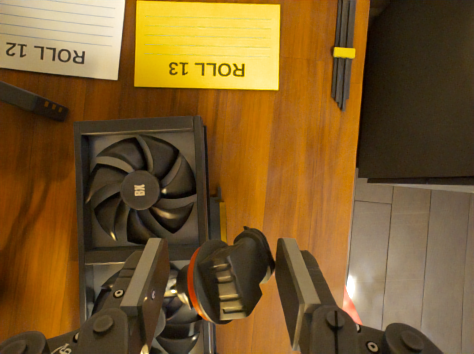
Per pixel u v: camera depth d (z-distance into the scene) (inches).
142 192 7.72
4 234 9.21
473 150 18.90
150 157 8.16
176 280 4.23
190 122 7.71
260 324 9.18
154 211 7.86
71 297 9.18
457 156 20.17
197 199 7.68
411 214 38.78
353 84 9.34
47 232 9.22
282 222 9.25
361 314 38.51
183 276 4.15
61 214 9.23
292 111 9.32
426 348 2.74
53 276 9.19
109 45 9.24
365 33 9.37
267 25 9.27
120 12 9.26
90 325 2.85
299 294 3.37
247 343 9.17
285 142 9.30
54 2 9.26
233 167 9.28
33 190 9.24
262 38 9.26
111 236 7.73
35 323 9.16
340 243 9.24
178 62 9.24
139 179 7.73
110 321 2.83
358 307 38.53
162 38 9.25
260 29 9.27
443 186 23.84
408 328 2.94
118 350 2.61
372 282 38.60
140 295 3.28
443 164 21.43
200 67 9.24
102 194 8.14
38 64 9.22
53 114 8.64
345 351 2.67
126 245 8.11
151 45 9.25
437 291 38.60
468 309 38.56
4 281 9.19
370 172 33.03
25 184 9.25
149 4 9.27
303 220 9.25
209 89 9.32
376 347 2.91
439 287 38.61
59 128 9.28
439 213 38.80
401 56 28.77
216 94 9.32
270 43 9.26
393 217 38.76
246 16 9.27
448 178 21.28
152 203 7.73
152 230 8.12
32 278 9.19
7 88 7.79
